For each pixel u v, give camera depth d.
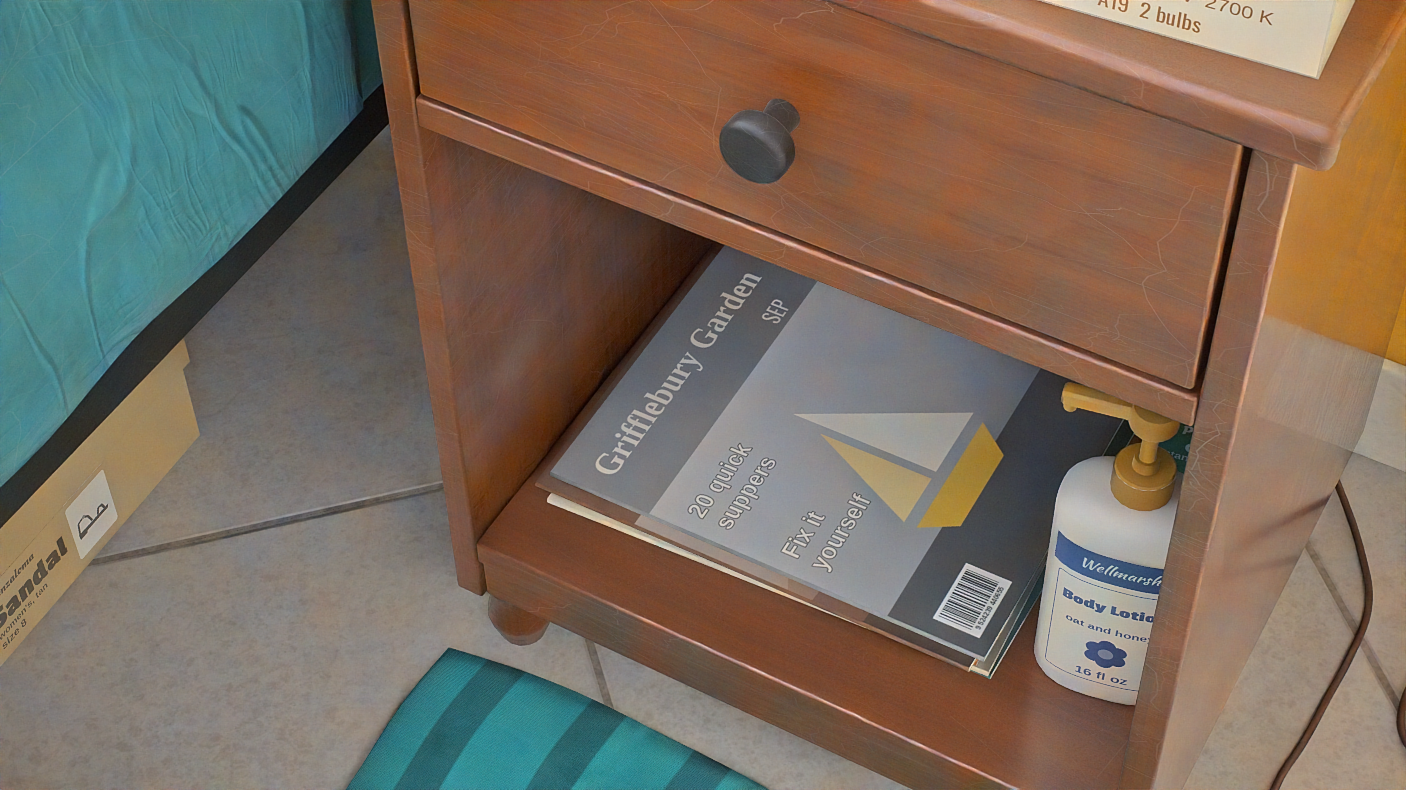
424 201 1.191
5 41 1.029
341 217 1.728
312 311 1.667
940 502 1.384
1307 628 1.479
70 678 1.466
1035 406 1.431
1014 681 1.325
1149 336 0.996
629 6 1.021
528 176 1.280
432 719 1.432
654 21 1.019
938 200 1.005
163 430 1.549
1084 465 1.234
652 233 1.459
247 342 1.648
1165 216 0.946
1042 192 0.971
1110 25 0.903
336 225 1.723
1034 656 1.336
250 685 1.461
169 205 1.146
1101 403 1.176
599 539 1.394
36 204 1.071
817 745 1.360
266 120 1.190
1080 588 1.249
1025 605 1.354
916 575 1.349
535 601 1.412
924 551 1.360
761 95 1.017
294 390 1.619
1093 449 1.409
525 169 1.273
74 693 1.458
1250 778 1.408
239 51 1.158
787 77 1.001
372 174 1.758
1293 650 1.468
